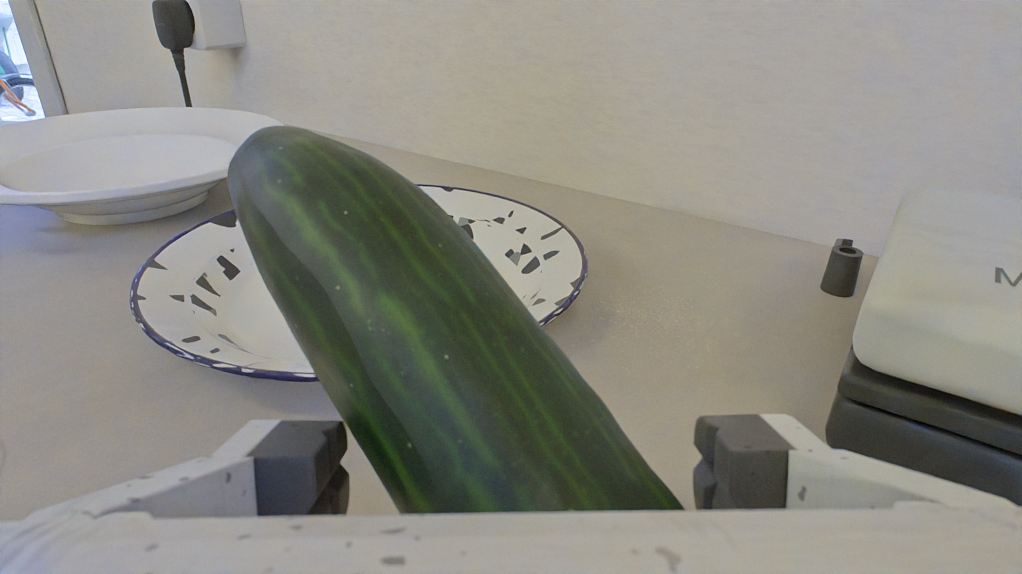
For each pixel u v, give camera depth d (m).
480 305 0.102
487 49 0.546
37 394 0.277
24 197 0.366
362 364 0.096
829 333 0.338
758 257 0.423
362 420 0.096
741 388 0.292
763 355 0.317
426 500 0.089
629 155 0.509
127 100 0.915
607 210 0.497
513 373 0.095
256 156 0.126
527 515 0.055
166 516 0.077
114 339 0.317
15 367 0.294
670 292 0.375
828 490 0.083
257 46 0.713
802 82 0.421
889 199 0.418
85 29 0.906
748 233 0.461
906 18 0.377
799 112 0.428
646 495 0.092
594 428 0.096
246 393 0.280
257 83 0.737
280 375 0.249
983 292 0.208
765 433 0.095
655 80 0.475
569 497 0.085
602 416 0.100
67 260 0.395
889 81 0.394
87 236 0.429
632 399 0.283
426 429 0.089
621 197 0.527
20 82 3.700
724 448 0.091
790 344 0.327
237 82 0.757
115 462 0.241
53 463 0.240
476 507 0.085
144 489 0.076
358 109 0.661
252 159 0.126
